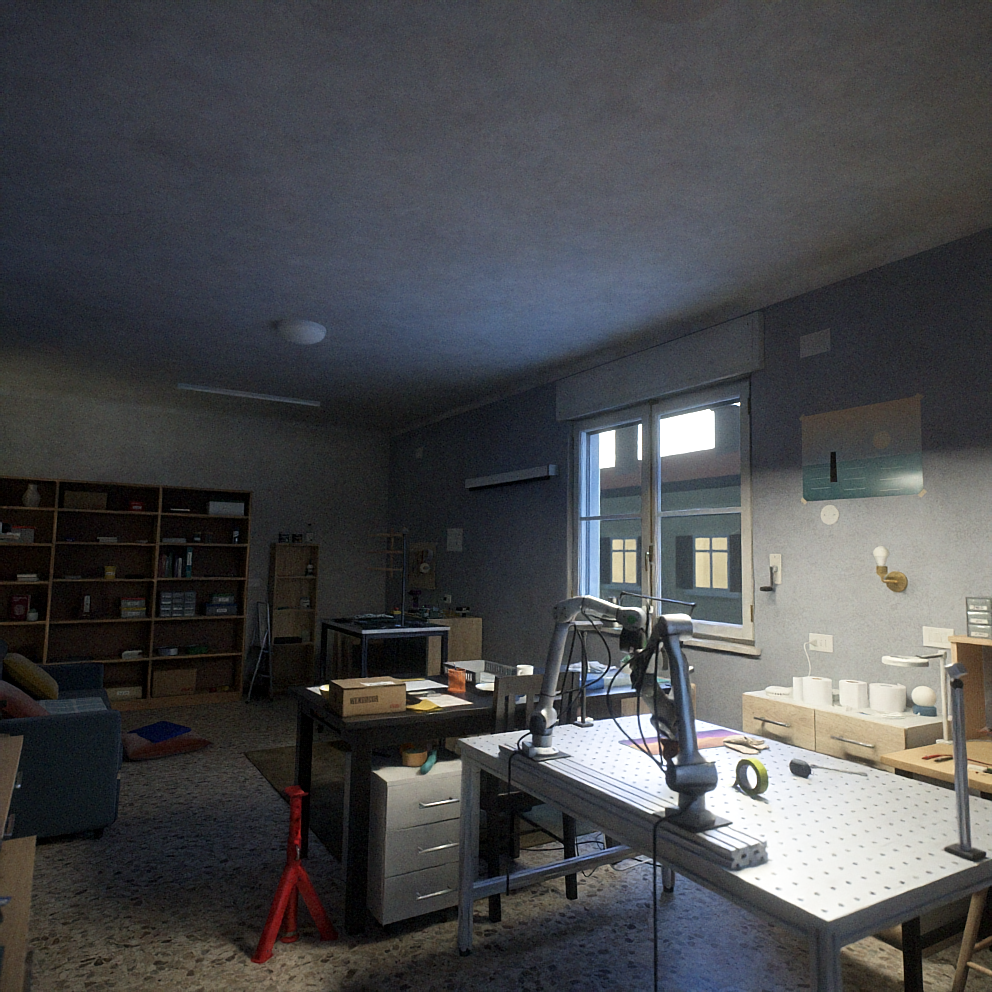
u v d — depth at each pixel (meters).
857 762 2.739
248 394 6.198
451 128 2.346
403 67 2.063
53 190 2.814
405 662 6.042
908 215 2.888
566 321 4.209
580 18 1.868
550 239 3.138
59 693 4.788
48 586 6.250
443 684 3.442
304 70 2.086
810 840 1.713
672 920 2.769
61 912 2.771
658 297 3.805
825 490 3.368
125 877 3.064
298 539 7.249
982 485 2.801
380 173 2.627
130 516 6.611
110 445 6.582
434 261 3.392
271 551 7.205
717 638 3.959
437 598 6.774
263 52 2.017
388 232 3.100
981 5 1.821
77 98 2.245
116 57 2.056
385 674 5.145
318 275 3.590
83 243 3.286
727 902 2.925
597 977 2.386
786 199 2.769
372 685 2.781
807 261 3.330
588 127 2.328
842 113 2.245
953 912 2.672
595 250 3.242
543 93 2.165
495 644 5.823
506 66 2.051
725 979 2.394
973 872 1.599
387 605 7.804
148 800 4.004
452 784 2.749
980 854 1.637
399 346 4.769
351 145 2.454
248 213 2.957
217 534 6.993
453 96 2.186
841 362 3.340
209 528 6.958
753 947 2.594
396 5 1.837
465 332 4.447
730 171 2.577
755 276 3.510
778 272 3.459
